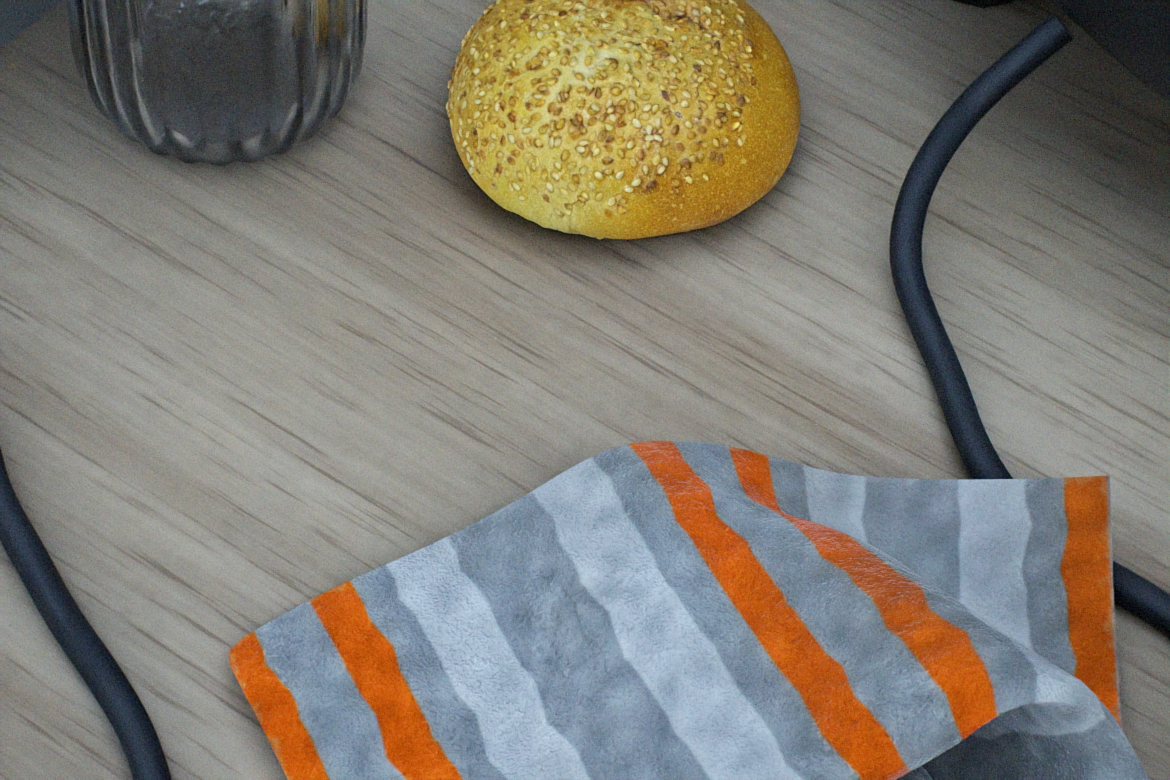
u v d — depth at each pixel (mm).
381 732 520
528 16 603
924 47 654
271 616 545
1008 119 641
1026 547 554
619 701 510
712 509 531
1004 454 581
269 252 603
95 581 548
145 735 519
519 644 525
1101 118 643
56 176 613
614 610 518
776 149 606
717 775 491
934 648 489
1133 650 552
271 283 598
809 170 627
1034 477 577
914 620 497
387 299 597
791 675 499
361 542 557
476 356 589
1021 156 634
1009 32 659
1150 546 568
